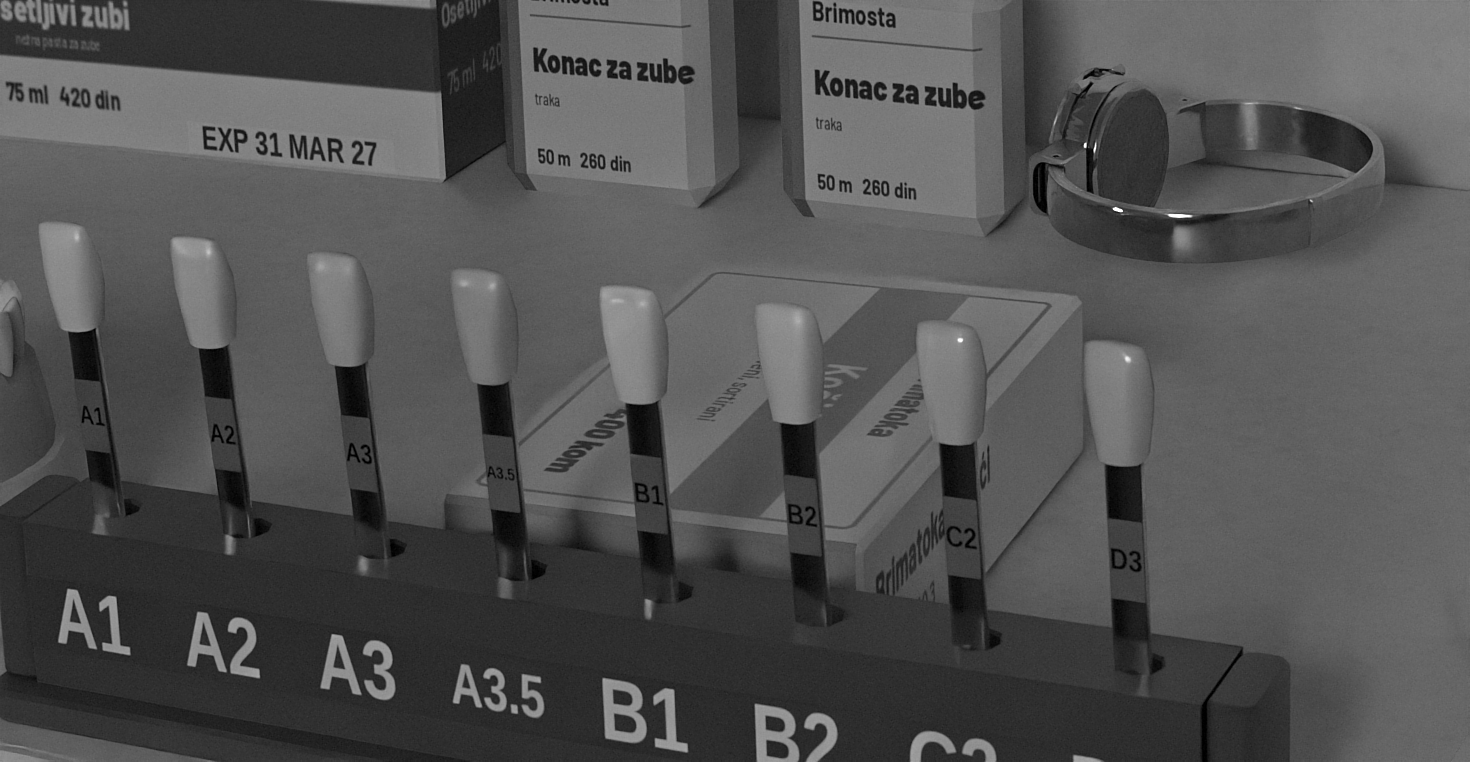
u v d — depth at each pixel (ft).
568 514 1.761
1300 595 1.836
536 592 1.660
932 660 1.576
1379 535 1.896
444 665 1.678
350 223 2.432
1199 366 2.123
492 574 1.680
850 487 1.768
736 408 1.867
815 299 2.004
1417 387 2.076
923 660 1.576
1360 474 1.969
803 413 1.572
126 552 1.741
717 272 2.051
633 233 2.384
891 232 2.359
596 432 1.847
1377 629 1.795
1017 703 1.559
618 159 2.425
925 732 1.581
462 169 2.522
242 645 1.725
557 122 2.437
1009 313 1.969
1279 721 1.547
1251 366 2.118
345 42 2.501
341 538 1.726
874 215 2.366
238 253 2.390
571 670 1.650
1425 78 2.374
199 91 2.561
